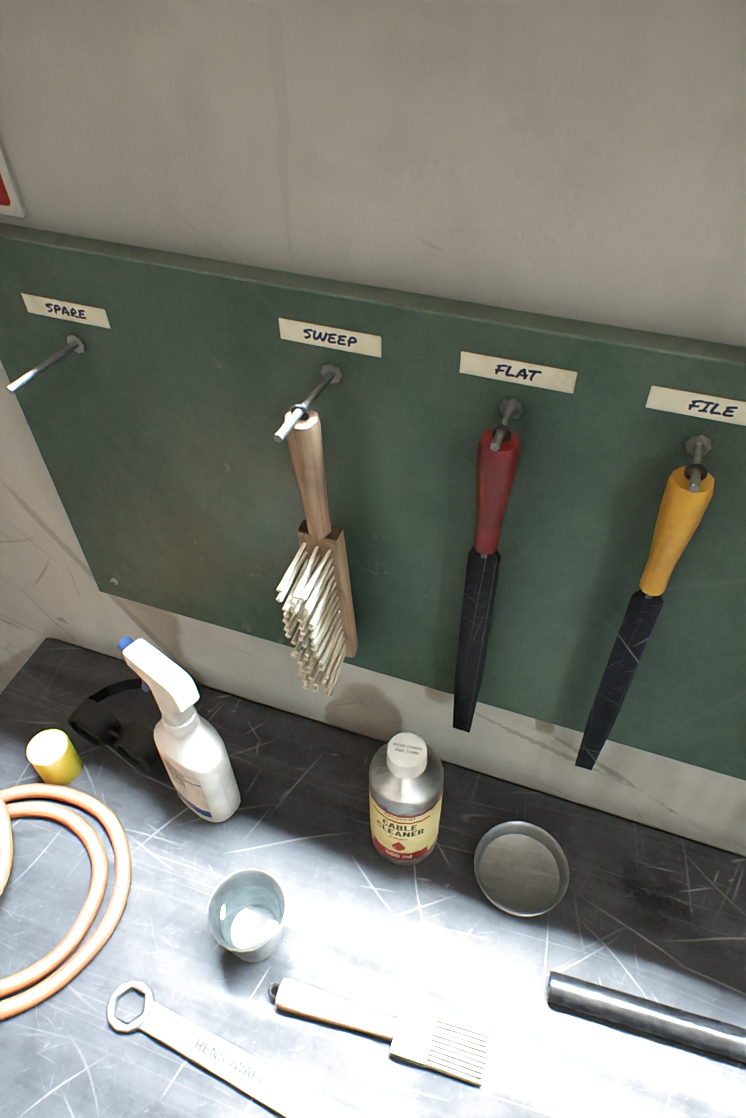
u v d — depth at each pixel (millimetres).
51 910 812
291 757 928
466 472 570
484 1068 713
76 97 490
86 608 968
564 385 491
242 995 755
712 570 556
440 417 543
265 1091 695
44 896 822
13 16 468
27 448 772
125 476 716
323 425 586
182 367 594
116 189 527
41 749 877
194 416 628
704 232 419
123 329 587
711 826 828
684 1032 709
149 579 829
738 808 787
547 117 406
